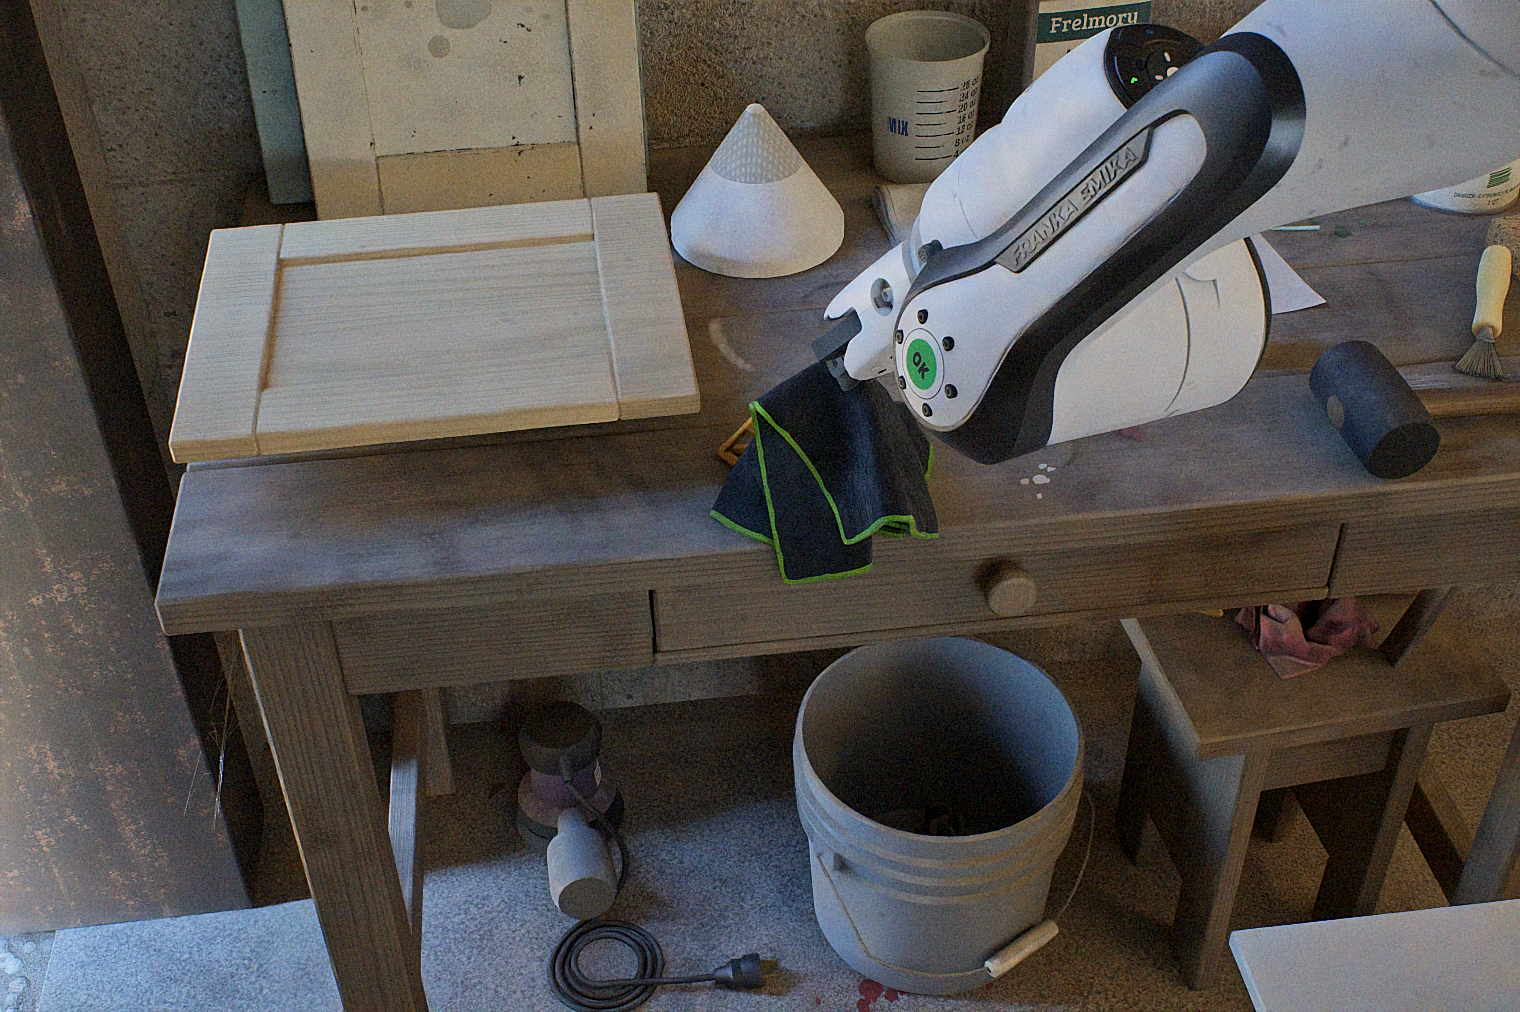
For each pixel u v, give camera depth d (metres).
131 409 1.586
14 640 1.622
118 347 1.561
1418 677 1.581
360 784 1.323
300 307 1.314
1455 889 1.709
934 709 1.888
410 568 1.172
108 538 1.562
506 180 1.526
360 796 1.329
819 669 2.128
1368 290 1.423
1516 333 1.370
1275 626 1.571
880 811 1.968
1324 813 1.796
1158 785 1.808
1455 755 2.041
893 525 1.189
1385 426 1.196
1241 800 1.610
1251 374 0.824
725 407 1.311
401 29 1.468
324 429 1.180
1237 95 0.633
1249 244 0.823
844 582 1.276
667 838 1.964
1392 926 1.008
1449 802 1.751
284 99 1.511
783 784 2.024
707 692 2.129
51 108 1.425
